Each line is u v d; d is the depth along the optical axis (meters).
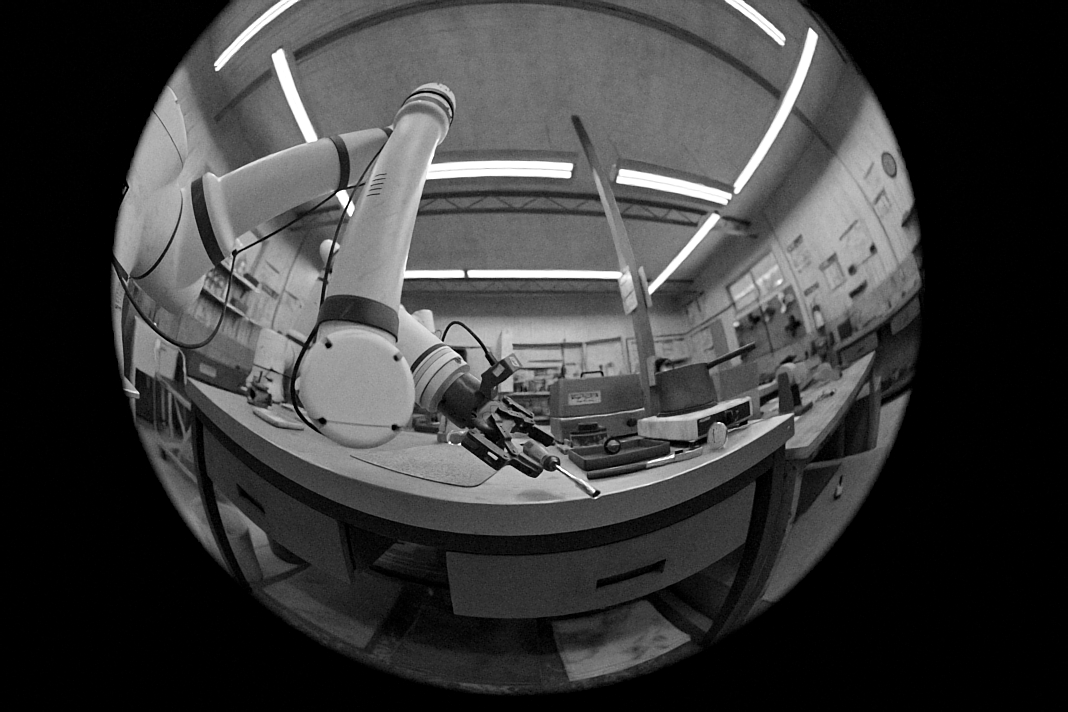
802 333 1.815
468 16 1.059
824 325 1.380
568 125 1.996
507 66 1.490
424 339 0.343
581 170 2.481
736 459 0.211
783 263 2.239
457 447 0.574
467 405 0.299
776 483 0.177
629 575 0.170
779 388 0.502
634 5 0.858
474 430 0.267
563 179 1.661
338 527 0.177
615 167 1.535
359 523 0.186
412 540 0.187
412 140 0.314
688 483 0.207
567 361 4.578
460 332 4.836
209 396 0.200
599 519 0.197
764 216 2.522
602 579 0.172
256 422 0.248
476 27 1.153
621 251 1.173
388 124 1.862
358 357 0.163
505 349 3.741
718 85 1.277
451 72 1.500
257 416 0.290
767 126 1.185
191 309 0.905
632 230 3.345
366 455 0.327
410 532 0.193
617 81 1.540
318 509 0.181
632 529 0.198
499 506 0.207
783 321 2.213
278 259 2.393
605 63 1.401
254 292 1.946
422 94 0.364
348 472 0.219
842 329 0.997
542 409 4.045
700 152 2.030
